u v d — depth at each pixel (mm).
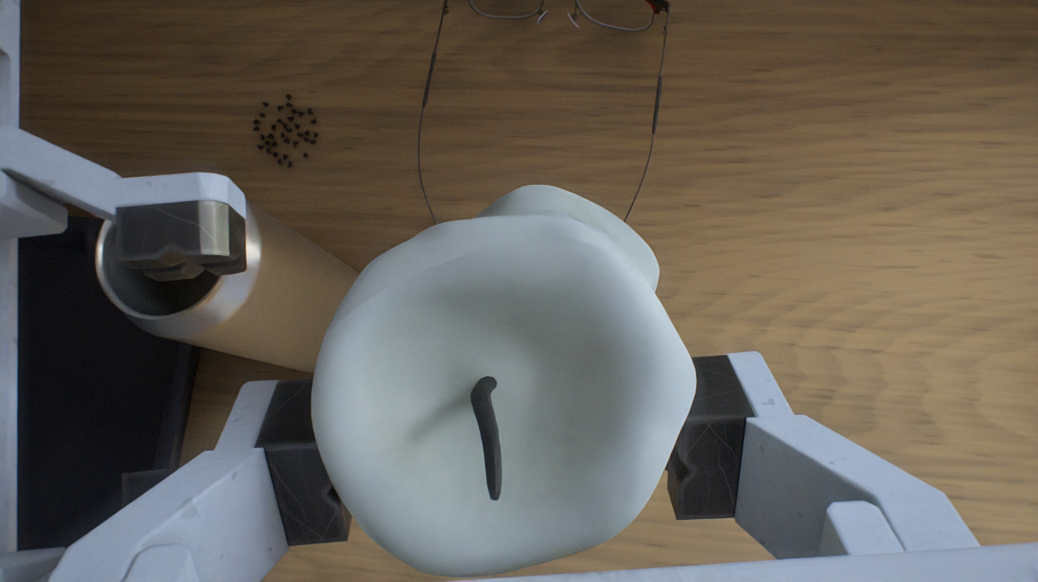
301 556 453
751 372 114
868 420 426
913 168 449
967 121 450
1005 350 424
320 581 449
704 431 107
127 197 138
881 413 426
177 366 447
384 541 97
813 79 466
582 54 489
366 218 487
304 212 493
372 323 99
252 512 105
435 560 96
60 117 530
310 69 512
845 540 85
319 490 109
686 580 73
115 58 533
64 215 156
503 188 479
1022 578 71
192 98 519
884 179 450
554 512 97
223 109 515
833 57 467
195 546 97
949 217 441
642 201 466
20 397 490
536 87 489
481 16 503
